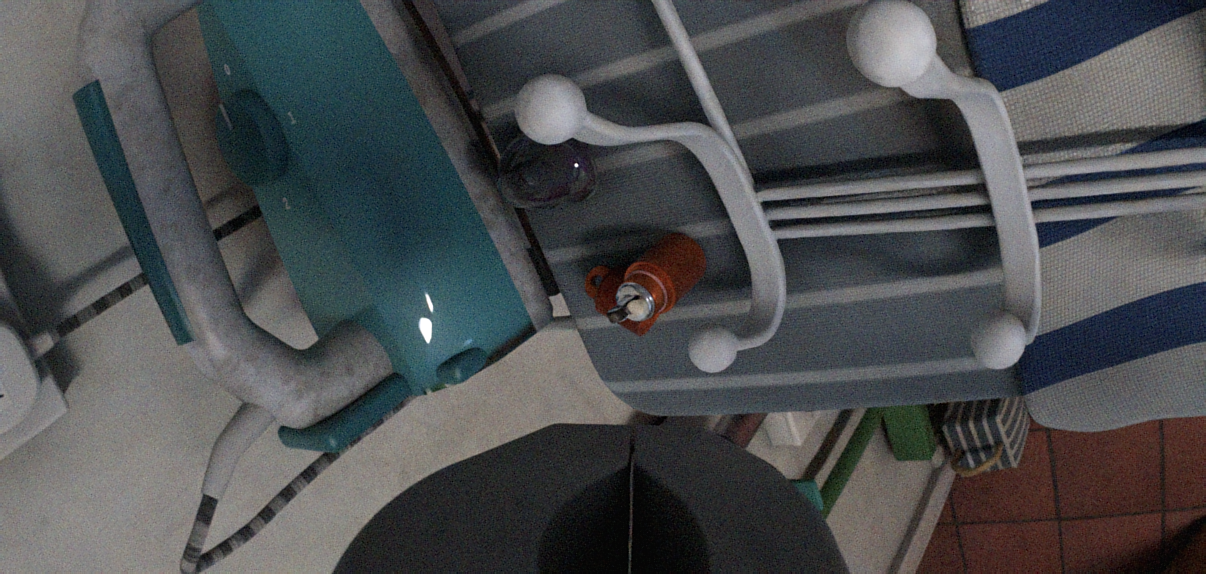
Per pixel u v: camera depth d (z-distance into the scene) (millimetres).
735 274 333
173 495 425
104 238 416
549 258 386
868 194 287
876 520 1082
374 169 352
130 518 402
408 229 357
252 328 332
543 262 405
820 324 321
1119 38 212
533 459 134
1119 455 1163
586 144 342
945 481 1257
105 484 394
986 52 240
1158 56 207
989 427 1146
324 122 345
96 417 398
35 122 389
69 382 389
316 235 363
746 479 124
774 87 289
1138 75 213
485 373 614
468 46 356
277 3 341
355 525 513
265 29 338
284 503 380
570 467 130
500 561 99
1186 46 200
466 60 360
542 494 118
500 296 378
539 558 103
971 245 272
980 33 238
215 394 456
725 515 111
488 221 379
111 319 414
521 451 138
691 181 325
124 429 409
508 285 381
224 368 321
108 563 385
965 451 1187
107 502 393
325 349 360
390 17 367
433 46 374
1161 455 1118
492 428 611
